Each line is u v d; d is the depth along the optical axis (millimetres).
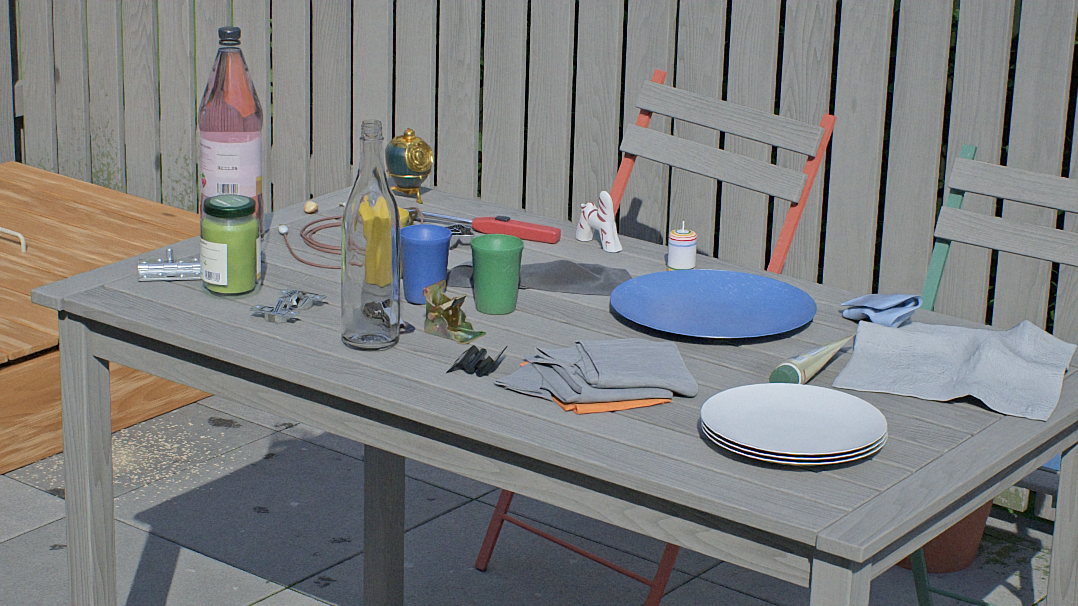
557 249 3619
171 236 5277
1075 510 3269
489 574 4292
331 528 4455
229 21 5454
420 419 3014
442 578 4272
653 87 4275
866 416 2955
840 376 3145
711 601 4216
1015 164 4316
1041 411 3051
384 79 5193
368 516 4064
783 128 4073
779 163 4625
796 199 4025
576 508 2946
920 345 3231
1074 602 3304
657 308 3375
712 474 2841
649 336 3276
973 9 4293
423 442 3069
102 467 3471
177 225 5352
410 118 5176
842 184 4548
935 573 4346
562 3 4850
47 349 5006
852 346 3262
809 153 4027
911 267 4501
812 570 2742
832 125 4040
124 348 3361
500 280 3317
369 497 4052
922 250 4478
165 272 3454
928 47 4369
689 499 2795
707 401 2967
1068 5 4180
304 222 3709
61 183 5626
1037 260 4335
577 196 4945
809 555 2758
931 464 2888
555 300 3403
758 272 3544
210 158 3473
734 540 2816
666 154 4221
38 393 4664
